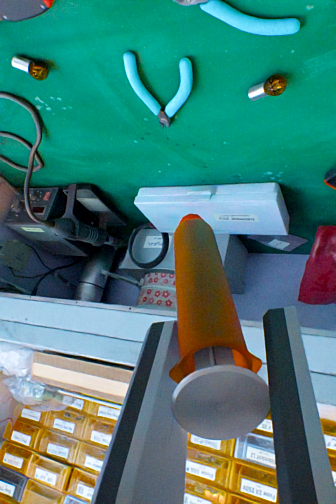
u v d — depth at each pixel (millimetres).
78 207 860
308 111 478
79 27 443
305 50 405
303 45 400
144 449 78
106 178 741
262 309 835
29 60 499
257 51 419
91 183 773
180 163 639
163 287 788
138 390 92
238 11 378
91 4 413
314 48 400
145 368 99
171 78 480
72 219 759
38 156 715
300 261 844
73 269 1030
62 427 758
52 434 817
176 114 536
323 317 774
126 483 72
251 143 555
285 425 74
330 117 479
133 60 457
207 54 436
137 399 90
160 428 89
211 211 688
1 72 541
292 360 88
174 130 567
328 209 664
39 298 639
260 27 381
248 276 881
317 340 423
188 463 628
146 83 497
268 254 883
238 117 514
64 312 599
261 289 855
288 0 363
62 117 601
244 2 374
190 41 426
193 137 572
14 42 486
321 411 471
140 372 98
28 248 881
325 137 512
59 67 507
